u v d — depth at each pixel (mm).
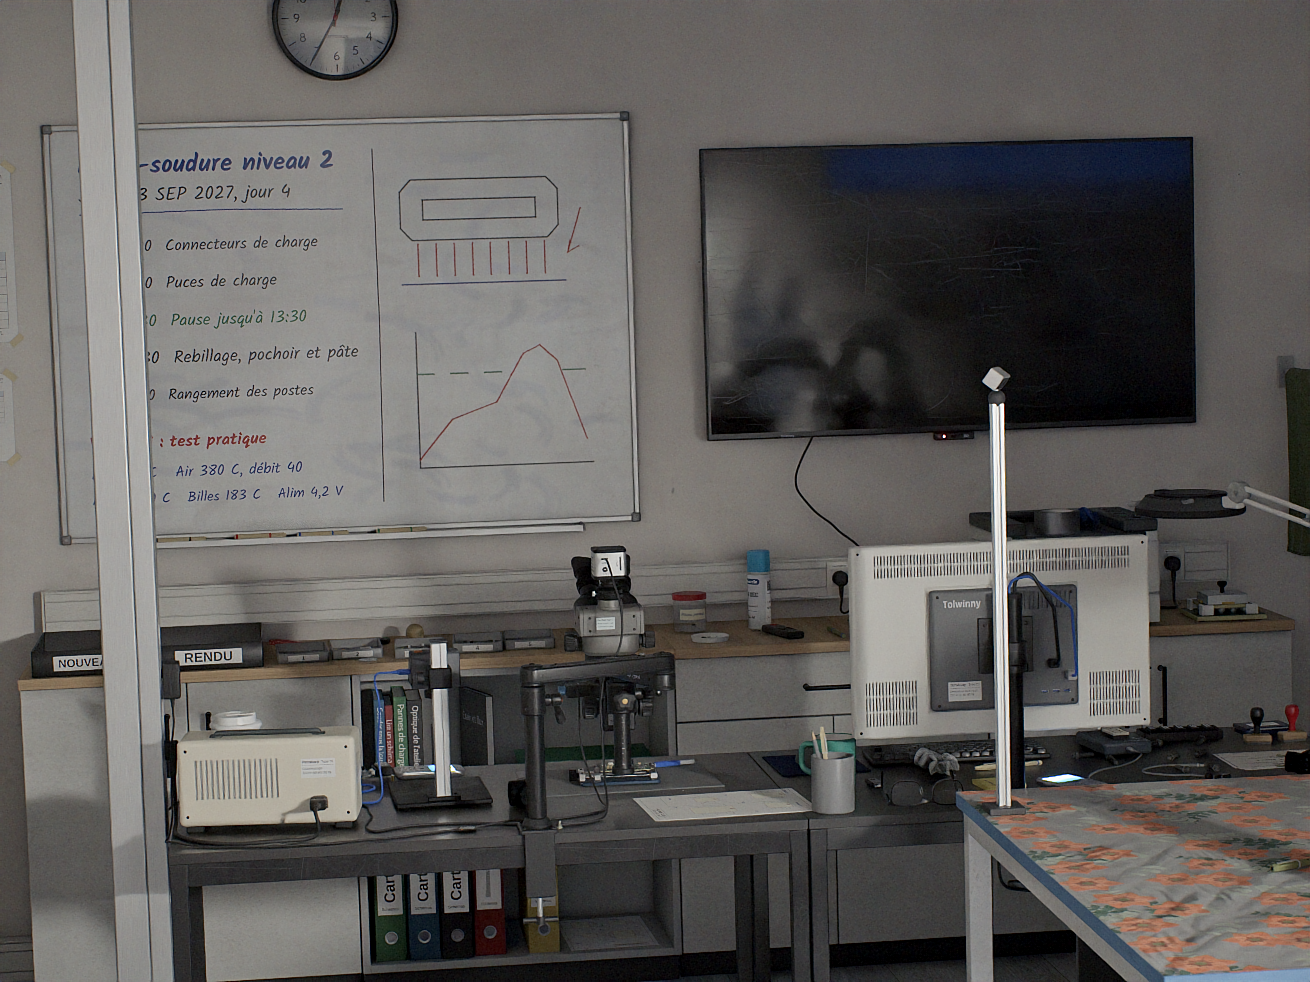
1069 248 7022
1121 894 4064
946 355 7005
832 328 6962
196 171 6805
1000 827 4539
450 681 5124
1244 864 4230
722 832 4935
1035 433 7142
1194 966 3660
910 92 7025
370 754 6936
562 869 7023
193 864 4824
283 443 6888
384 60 6852
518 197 6910
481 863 4888
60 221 6774
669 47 6939
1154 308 7063
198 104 6804
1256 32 7126
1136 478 7186
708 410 6940
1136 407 7079
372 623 6966
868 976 6730
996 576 4613
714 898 6707
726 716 6672
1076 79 7077
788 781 5299
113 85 4970
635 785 5292
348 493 6919
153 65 6782
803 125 6998
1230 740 5586
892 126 7027
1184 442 7194
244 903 6563
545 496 6982
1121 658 5124
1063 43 7065
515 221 6914
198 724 6513
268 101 6825
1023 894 6804
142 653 5062
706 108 6963
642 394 7004
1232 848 4340
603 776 5097
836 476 7085
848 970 6790
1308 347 7215
